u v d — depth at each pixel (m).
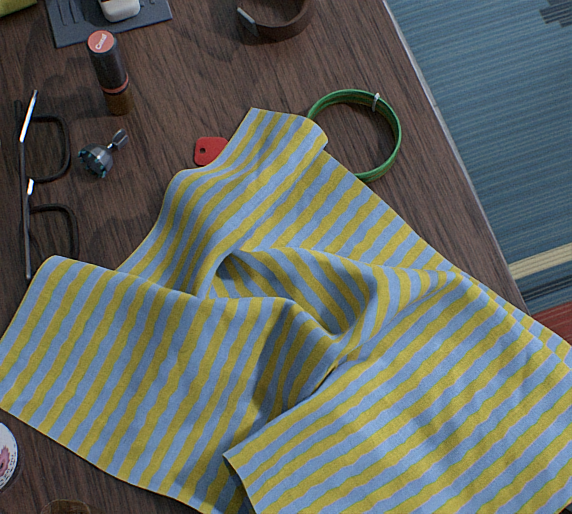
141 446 0.517
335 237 0.570
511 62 1.482
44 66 0.615
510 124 1.440
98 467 0.517
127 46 0.622
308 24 0.621
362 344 0.540
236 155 0.582
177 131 0.598
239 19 0.631
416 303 0.544
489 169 1.411
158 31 0.626
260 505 0.491
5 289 0.557
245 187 0.544
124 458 0.516
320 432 0.502
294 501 0.500
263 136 0.580
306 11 0.604
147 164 0.589
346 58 0.620
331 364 0.496
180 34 0.626
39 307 0.540
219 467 0.509
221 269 0.562
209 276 0.519
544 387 0.528
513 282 0.563
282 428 0.487
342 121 0.603
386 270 0.524
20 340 0.541
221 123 0.601
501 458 0.515
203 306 0.505
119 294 0.528
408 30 1.504
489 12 1.516
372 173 0.575
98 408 0.527
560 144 1.428
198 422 0.524
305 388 0.503
